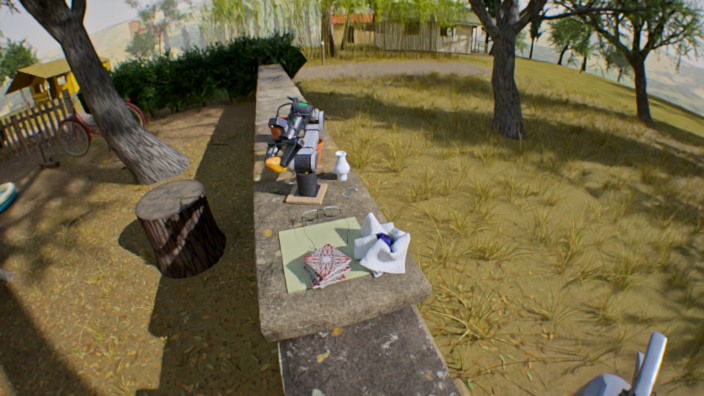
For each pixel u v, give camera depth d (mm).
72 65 1840
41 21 1488
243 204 2295
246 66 5249
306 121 917
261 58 5207
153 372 1037
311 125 1174
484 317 1233
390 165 2834
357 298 660
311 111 936
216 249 1740
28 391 732
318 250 740
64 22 1692
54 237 1844
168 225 1429
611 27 2648
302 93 5606
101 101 2066
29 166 3485
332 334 651
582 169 2692
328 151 1416
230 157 3141
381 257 729
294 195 1038
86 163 3309
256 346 1223
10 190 2358
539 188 2242
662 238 1513
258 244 834
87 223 1914
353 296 666
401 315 692
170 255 1521
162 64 4926
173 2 38360
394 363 577
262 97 2600
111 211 2218
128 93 4637
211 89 5258
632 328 985
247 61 5112
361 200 1029
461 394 507
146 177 2587
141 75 4726
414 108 4405
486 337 1132
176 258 1540
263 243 838
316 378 551
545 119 4191
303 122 921
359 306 642
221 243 1819
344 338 641
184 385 1008
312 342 632
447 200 2265
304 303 650
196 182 1734
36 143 3882
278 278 719
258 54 5270
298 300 658
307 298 663
